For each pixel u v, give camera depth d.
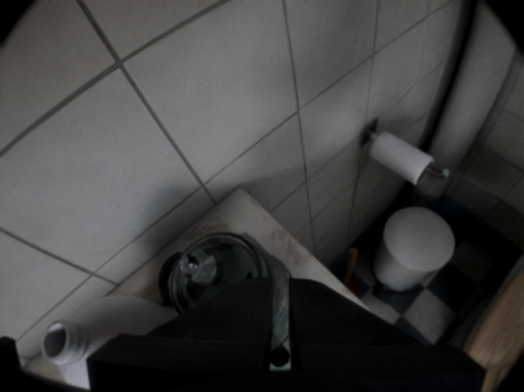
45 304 0.244
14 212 0.177
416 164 0.418
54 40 0.136
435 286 0.967
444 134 0.690
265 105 0.282
